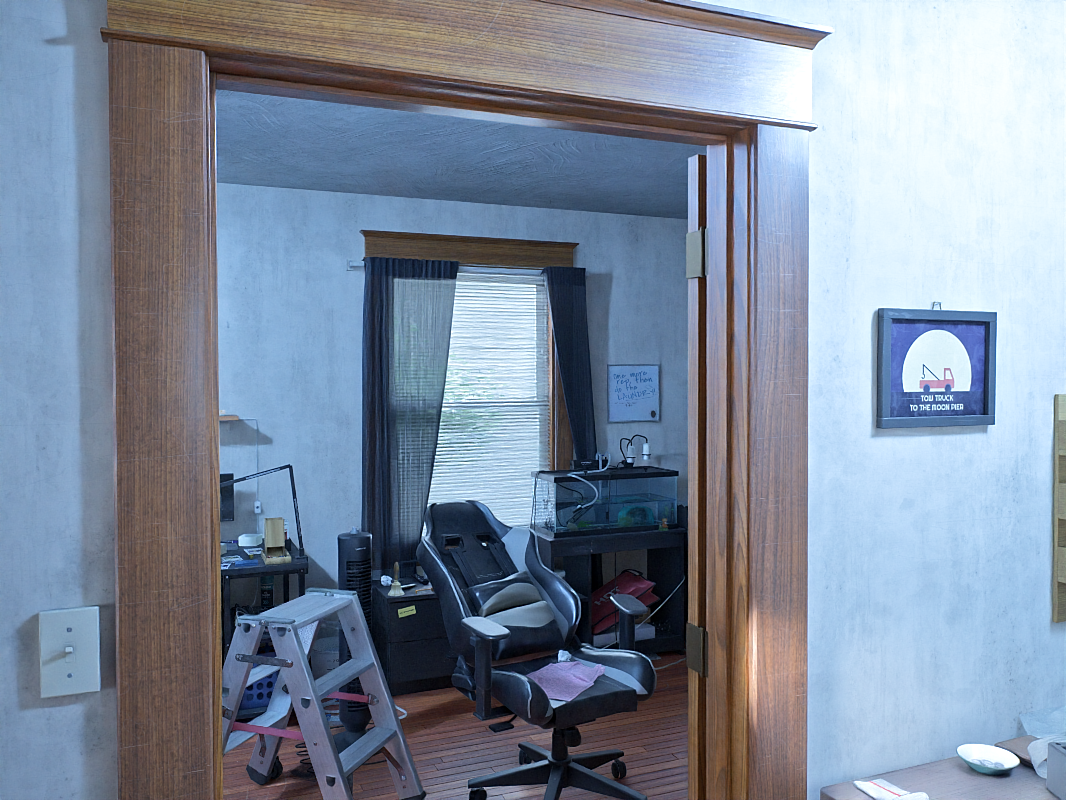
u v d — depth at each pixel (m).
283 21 1.215
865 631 1.663
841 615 1.640
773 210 1.541
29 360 1.122
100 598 1.158
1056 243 1.845
